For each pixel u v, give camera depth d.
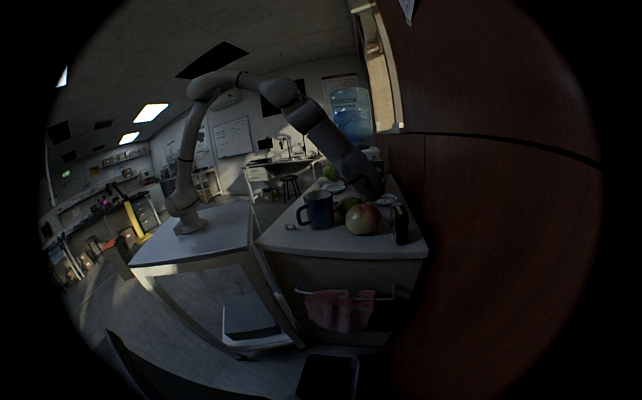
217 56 1.464
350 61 2.150
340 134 0.329
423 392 0.101
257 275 0.382
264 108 2.776
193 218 0.430
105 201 1.304
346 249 0.350
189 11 0.460
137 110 1.782
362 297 0.329
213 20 0.742
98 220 1.224
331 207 0.434
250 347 0.503
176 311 0.325
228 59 1.648
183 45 0.916
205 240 0.376
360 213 0.368
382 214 0.480
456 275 0.203
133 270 0.242
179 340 0.529
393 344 0.486
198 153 3.612
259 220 2.316
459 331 0.133
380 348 0.584
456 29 0.096
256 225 0.681
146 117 2.338
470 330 0.110
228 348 0.470
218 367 0.435
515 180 0.095
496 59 0.066
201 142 3.483
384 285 0.371
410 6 0.159
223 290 1.077
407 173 0.618
